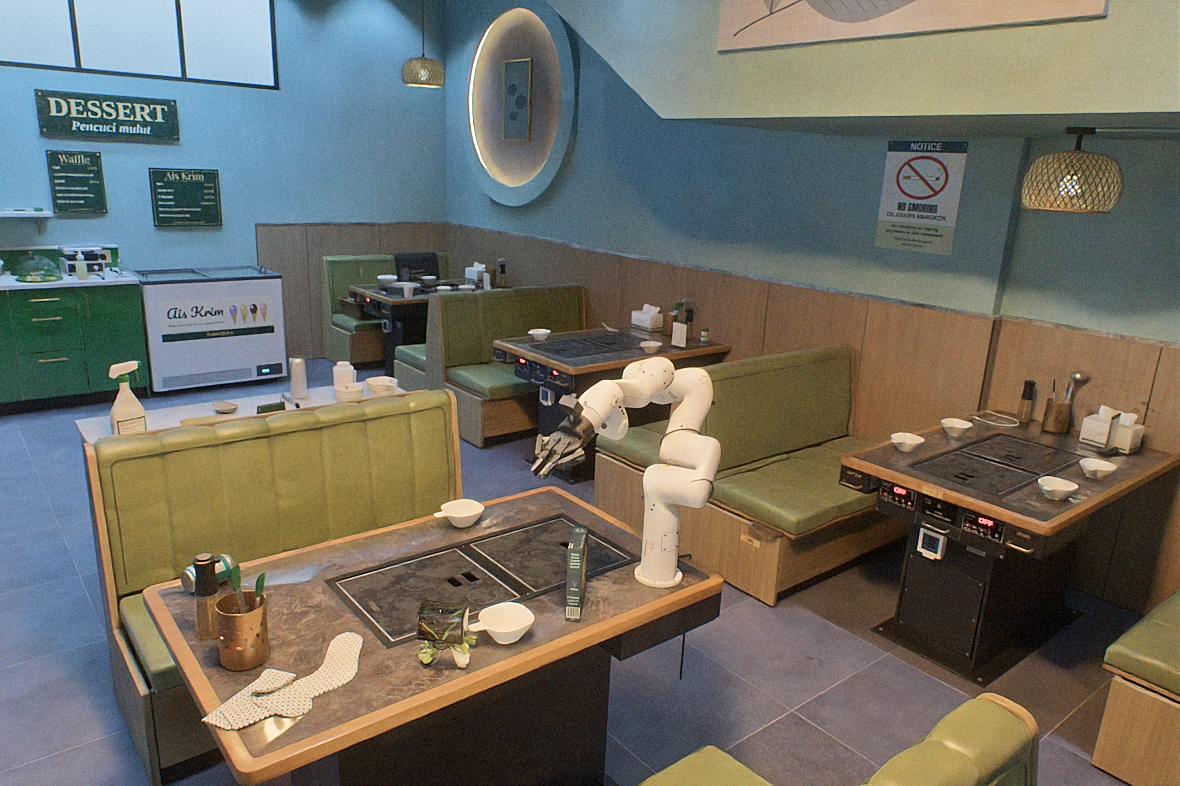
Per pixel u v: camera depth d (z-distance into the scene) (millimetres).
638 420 5108
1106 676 3166
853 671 3122
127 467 2544
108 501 2523
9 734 2589
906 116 2731
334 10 6796
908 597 3299
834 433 4449
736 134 4926
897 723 2837
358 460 3019
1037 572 3316
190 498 2668
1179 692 2462
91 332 5676
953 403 4082
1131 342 3509
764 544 3520
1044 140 3683
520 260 6982
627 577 2196
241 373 6382
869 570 3925
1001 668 3168
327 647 1826
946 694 3009
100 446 2505
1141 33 2168
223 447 2725
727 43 3193
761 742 2712
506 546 2343
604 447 4332
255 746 1514
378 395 3330
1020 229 3816
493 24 6838
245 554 2821
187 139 6347
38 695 2776
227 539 2774
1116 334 3548
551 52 6298
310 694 1657
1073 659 3269
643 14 3562
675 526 2130
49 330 5519
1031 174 2890
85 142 5941
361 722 1591
